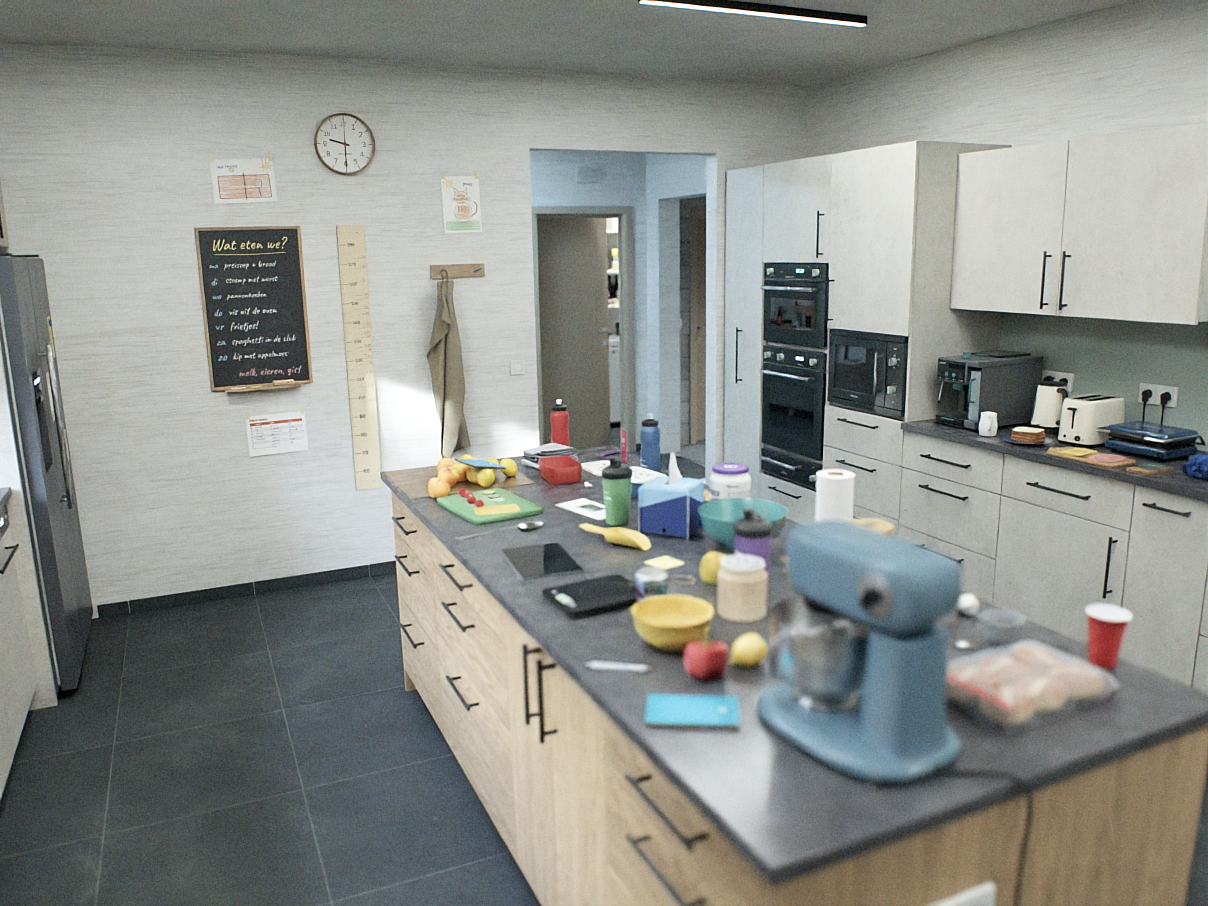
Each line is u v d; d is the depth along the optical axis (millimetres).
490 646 2498
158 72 4215
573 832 2041
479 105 4855
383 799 2977
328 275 4703
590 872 1969
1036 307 3886
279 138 4485
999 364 4073
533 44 4366
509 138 4955
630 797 1724
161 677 3880
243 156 4434
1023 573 3792
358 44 4262
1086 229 3625
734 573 2035
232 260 4492
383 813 2901
